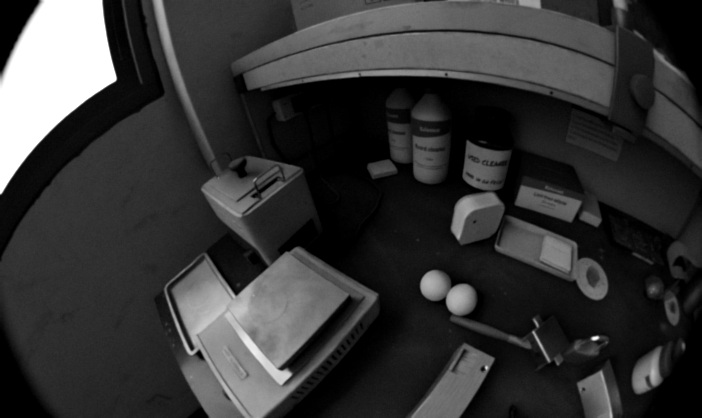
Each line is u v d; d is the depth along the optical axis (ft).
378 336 0.828
